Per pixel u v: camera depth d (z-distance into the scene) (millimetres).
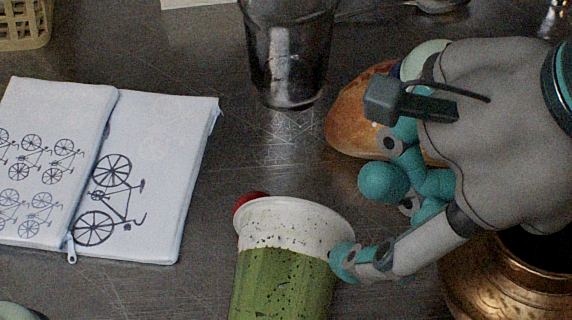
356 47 952
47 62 941
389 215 824
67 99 888
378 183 603
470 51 551
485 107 516
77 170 836
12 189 825
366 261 603
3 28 967
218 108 890
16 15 917
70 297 774
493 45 551
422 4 983
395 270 579
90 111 878
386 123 504
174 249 791
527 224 553
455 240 549
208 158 864
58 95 891
